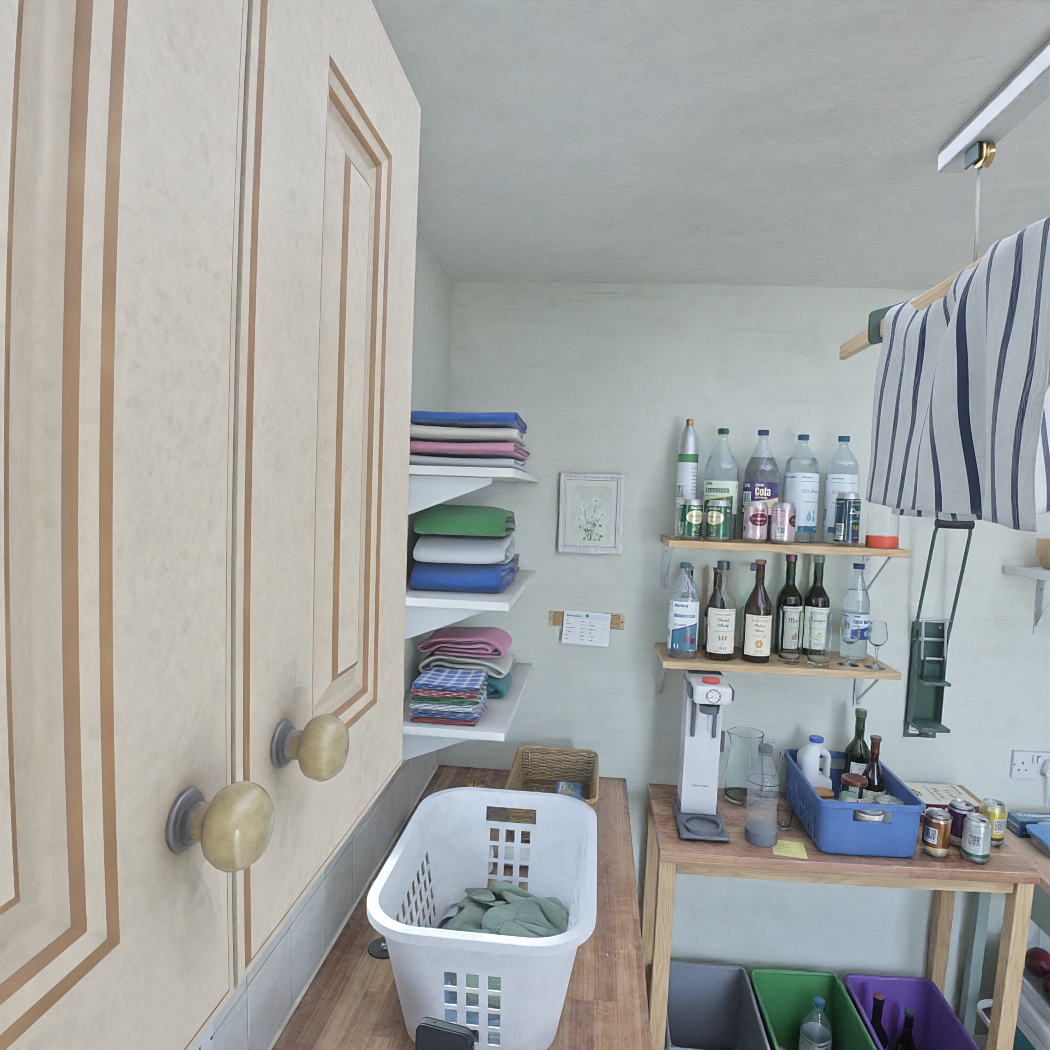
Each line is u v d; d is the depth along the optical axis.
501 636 1.860
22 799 0.205
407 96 0.547
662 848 1.769
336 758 0.359
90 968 0.226
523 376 2.156
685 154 1.293
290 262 0.358
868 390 2.059
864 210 1.500
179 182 0.260
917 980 2.061
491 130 1.232
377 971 1.253
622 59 1.010
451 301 2.165
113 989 0.238
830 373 2.067
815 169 1.324
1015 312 0.755
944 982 2.072
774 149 1.256
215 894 0.307
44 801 0.219
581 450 2.150
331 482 0.442
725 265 1.911
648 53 0.993
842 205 1.481
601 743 2.191
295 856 0.394
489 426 1.721
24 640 0.207
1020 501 0.728
